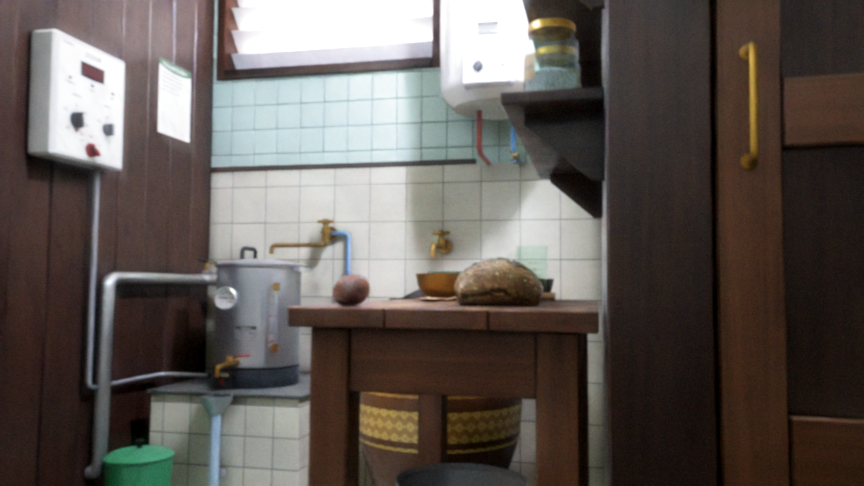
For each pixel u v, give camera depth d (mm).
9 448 1960
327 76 2866
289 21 3023
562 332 1089
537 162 1695
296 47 3020
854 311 986
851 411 980
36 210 2050
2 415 1937
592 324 1078
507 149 2679
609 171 1057
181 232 2740
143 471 2124
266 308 2437
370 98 2818
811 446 977
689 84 1039
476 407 2100
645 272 1036
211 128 2962
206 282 2797
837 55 1012
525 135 1395
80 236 2214
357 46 2894
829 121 997
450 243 2690
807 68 1019
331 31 2945
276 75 2901
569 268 2595
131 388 2449
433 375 1167
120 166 2270
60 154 2026
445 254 2704
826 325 993
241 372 2408
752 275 1007
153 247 2574
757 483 990
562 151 1203
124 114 2421
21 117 2002
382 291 2752
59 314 2129
